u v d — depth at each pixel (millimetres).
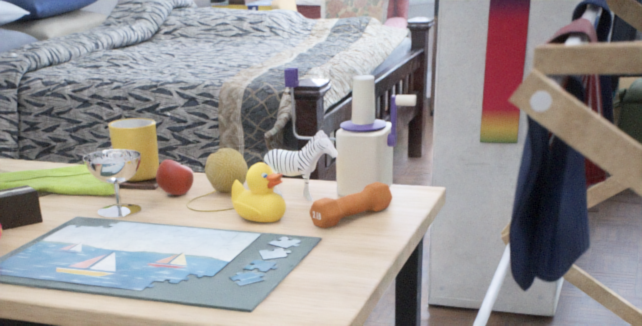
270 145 2900
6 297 1121
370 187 1365
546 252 699
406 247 1246
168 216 1402
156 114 3173
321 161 3012
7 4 3976
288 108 2952
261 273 1147
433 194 1447
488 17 2412
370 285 1107
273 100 3017
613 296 1268
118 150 1437
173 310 1062
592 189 1206
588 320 2692
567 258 716
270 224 1345
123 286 1120
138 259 1208
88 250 1249
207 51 3815
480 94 2507
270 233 1291
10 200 1354
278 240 1260
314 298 1077
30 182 1583
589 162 876
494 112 2506
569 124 573
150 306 1076
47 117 3341
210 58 3637
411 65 4175
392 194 1458
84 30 4442
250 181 1326
